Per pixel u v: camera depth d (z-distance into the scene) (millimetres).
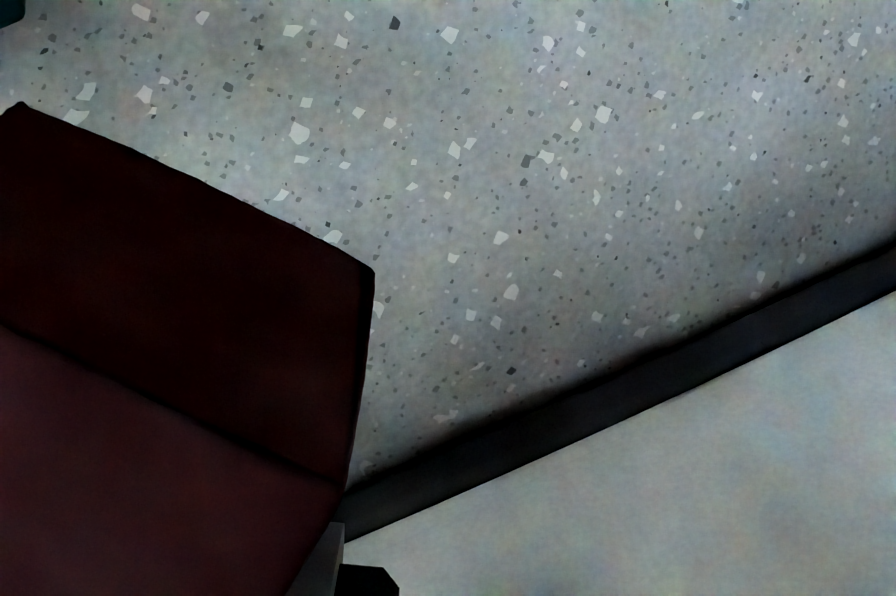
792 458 212
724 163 242
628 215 239
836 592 183
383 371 235
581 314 247
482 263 232
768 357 239
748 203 249
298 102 202
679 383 241
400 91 208
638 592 195
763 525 200
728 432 223
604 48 219
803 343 240
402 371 237
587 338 250
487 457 234
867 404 219
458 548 214
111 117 191
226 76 195
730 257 255
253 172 205
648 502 212
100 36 184
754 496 207
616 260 243
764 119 240
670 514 208
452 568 210
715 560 196
